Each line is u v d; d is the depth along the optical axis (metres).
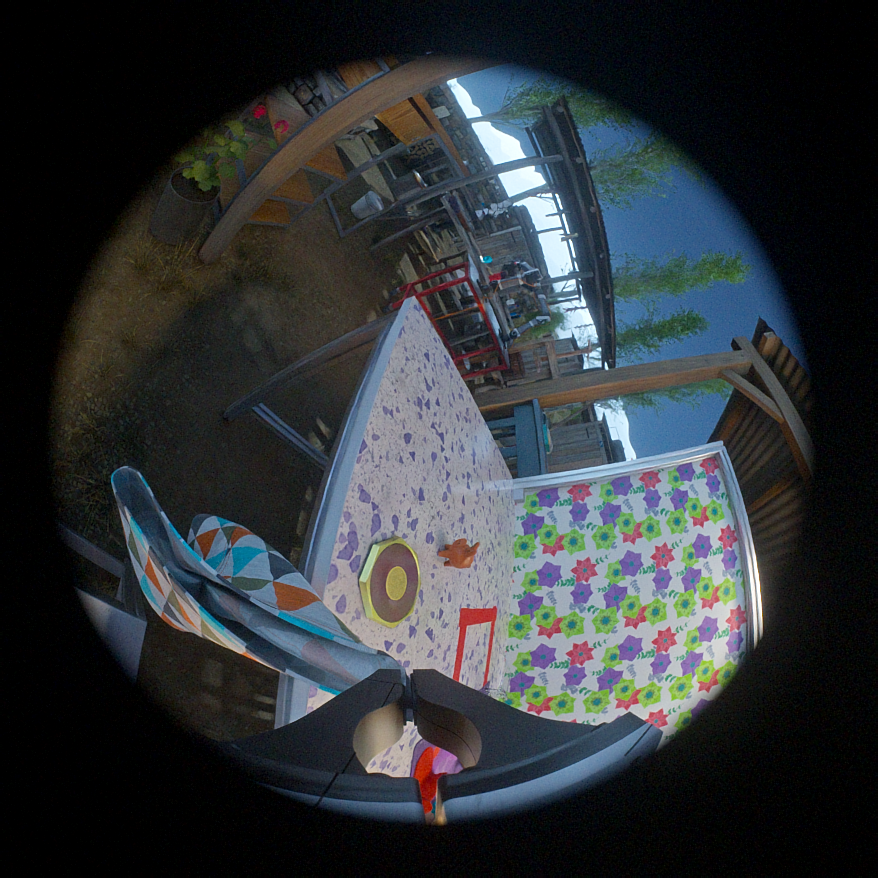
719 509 0.503
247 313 0.878
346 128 0.346
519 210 3.957
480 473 0.597
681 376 0.886
